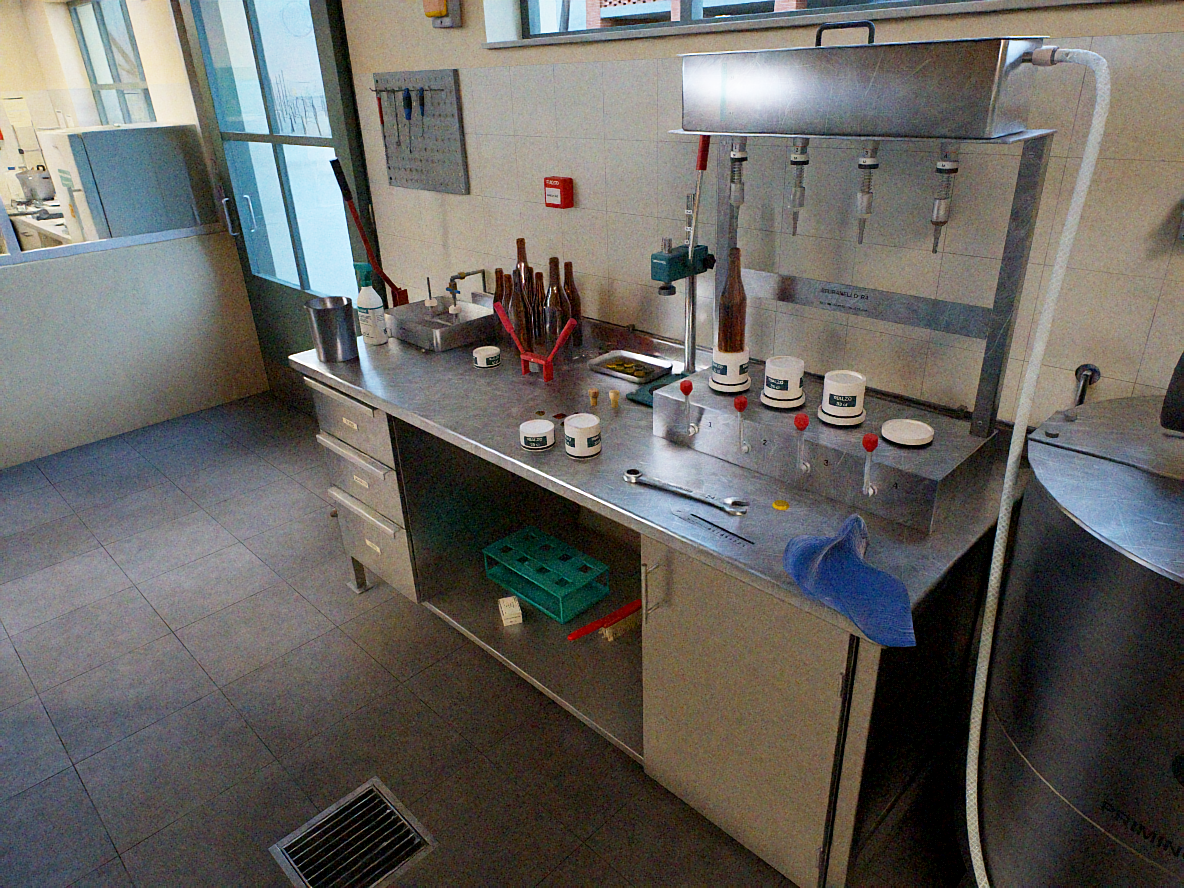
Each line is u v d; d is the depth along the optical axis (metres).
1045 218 1.507
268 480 3.655
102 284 3.953
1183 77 1.295
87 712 2.333
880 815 1.710
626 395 2.037
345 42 2.971
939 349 1.739
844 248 1.819
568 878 1.797
